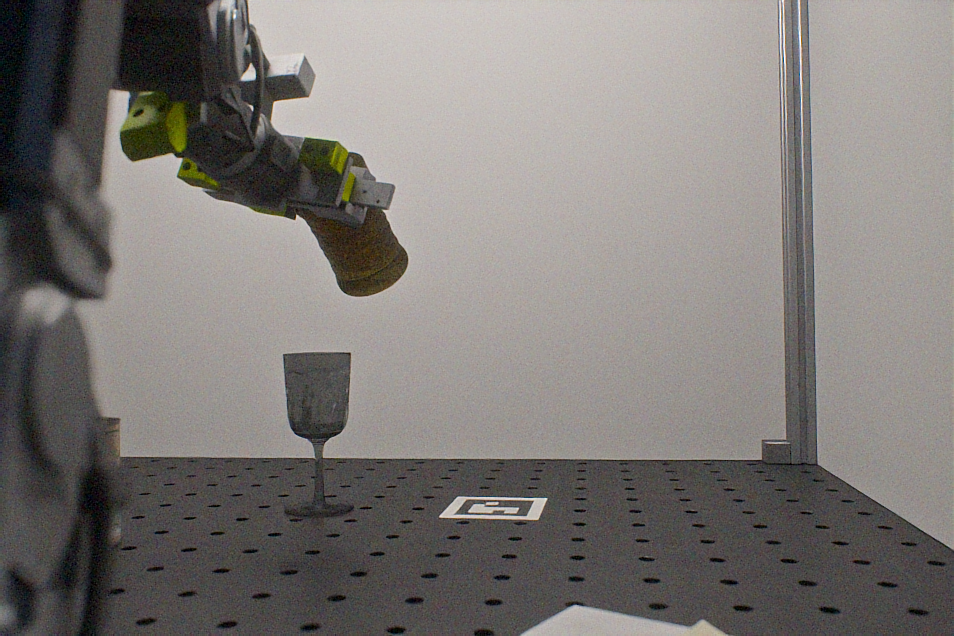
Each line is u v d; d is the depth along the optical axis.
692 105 1.058
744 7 1.051
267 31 1.126
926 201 0.670
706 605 0.519
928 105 0.662
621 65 1.069
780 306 1.043
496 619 0.501
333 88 1.115
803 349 1.017
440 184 1.096
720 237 1.052
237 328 1.128
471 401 1.089
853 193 0.855
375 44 1.108
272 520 0.764
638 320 1.064
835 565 0.598
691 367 1.056
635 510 0.785
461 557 0.635
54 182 0.201
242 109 0.575
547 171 1.079
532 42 1.083
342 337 1.111
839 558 0.615
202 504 0.836
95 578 0.213
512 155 1.085
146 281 1.145
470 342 1.090
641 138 1.065
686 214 1.058
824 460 0.977
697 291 1.055
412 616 0.508
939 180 0.644
